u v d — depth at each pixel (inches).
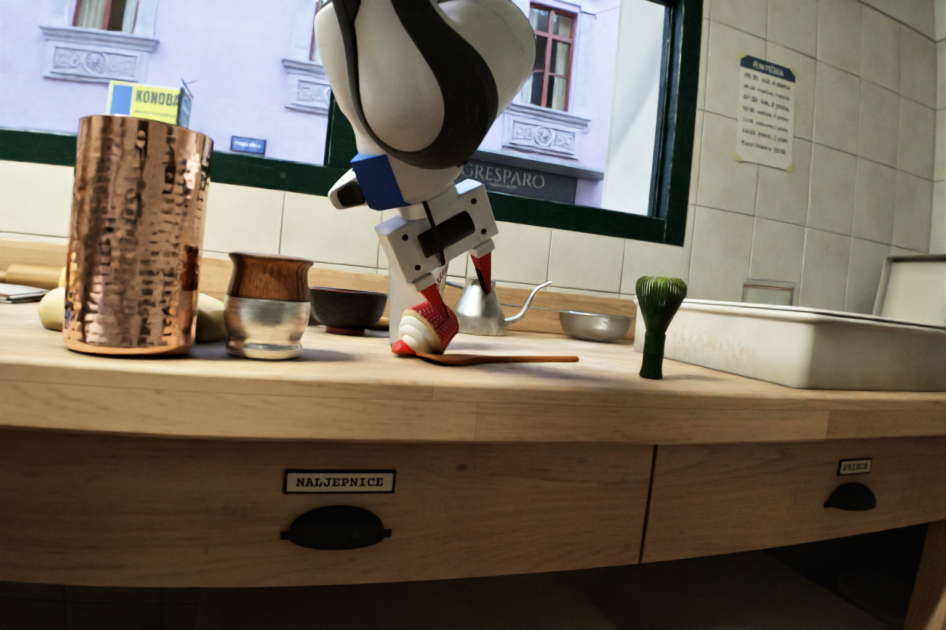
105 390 16.50
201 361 18.78
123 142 16.82
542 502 23.69
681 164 55.57
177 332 18.70
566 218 52.11
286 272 20.40
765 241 59.56
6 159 37.90
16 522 17.57
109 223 16.91
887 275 60.53
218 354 20.65
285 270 20.36
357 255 46.52
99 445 18.35
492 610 32.56
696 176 56.22
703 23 55.39
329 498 20.93
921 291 56.28
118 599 42.36
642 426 22.49
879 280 65.86
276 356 20.43
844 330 27.62
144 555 19.00
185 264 18.70
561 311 46.52
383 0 12.82
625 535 25.12
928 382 30.58
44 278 35.98
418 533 22.10
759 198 58.93
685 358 35.27
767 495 27.65
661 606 41.16
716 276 57.83
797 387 27.23
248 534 20.10
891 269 60.58
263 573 20.35
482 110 13.98
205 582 19.72
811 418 25.43
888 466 30.63
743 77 57.20
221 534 19.80
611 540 24.91
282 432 18.24
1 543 17.42
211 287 42.17
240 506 19.95
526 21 17.00
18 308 28.08
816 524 29.02
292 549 20.63
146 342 17.75
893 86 64.91
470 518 22.74
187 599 44.08
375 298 31.76
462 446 22.41
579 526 24.34
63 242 39.66
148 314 17.70
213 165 42.64
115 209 16.92
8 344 17.45
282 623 28.69
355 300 31.01
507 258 50.60
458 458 22.40
